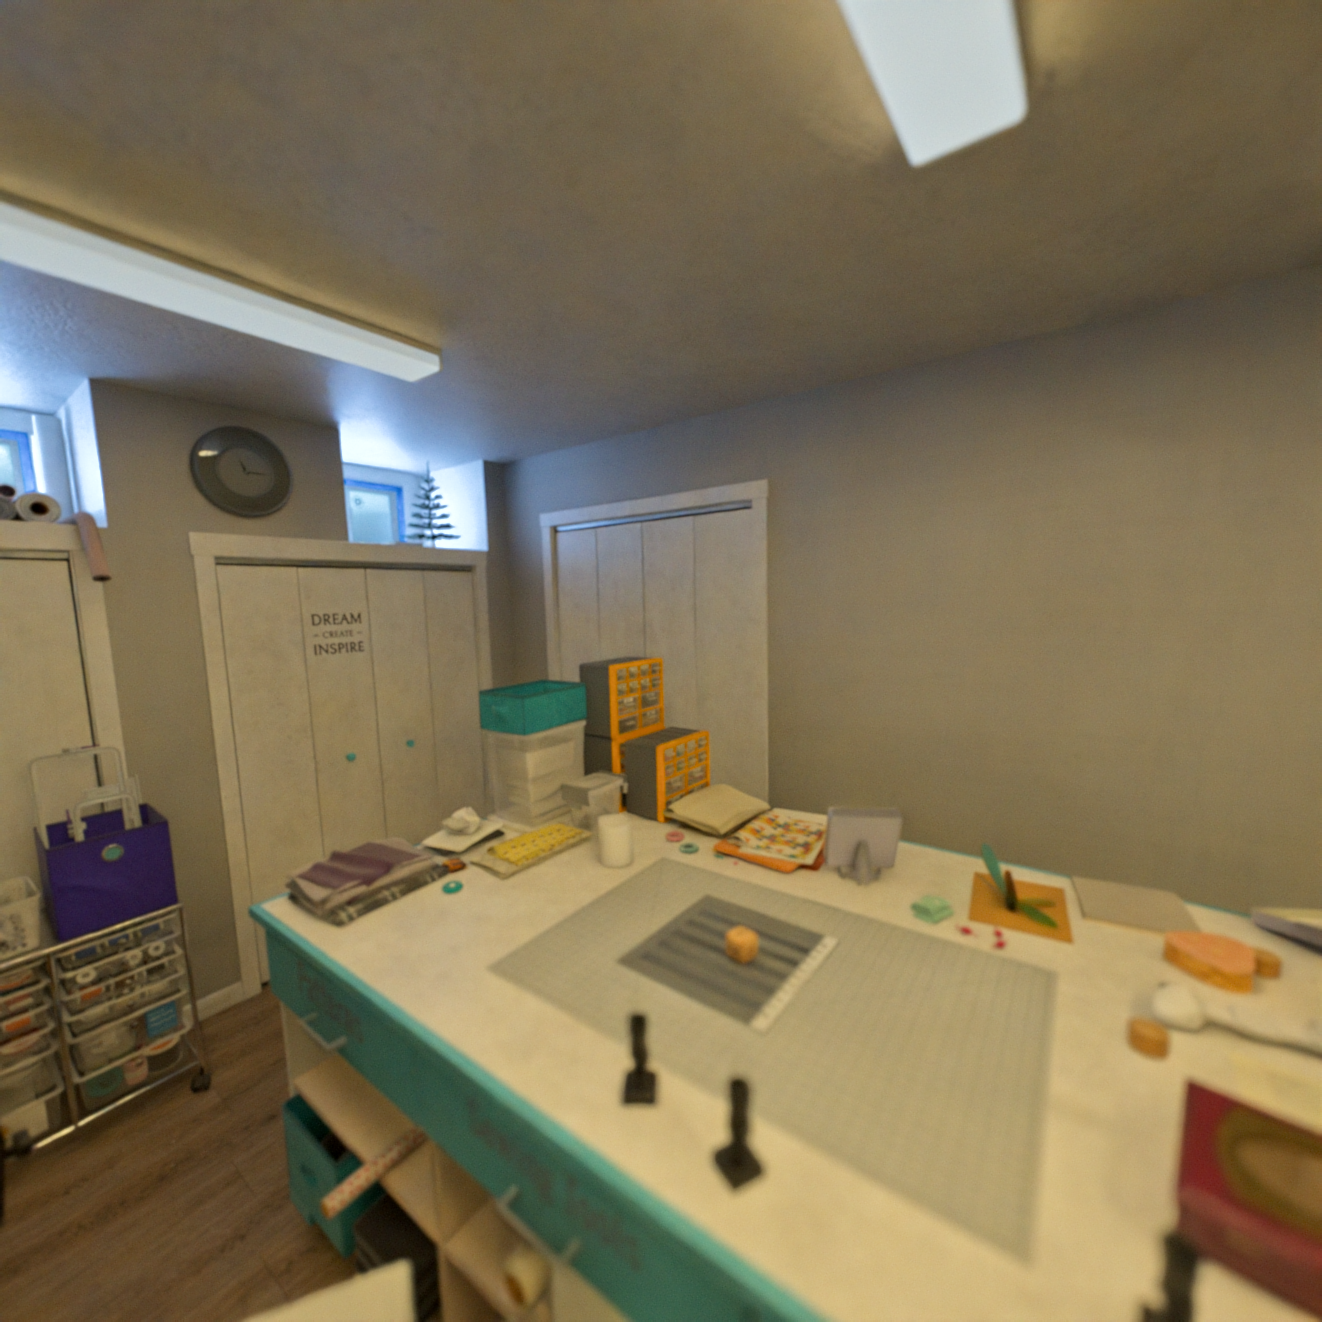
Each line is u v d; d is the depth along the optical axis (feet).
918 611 6.999
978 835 6.871
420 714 10.027
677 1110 2.738
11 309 5.039
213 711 7.591
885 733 7.384
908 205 3.972
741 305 5.280
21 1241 5.024
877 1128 2.610
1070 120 3.284
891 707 7.306
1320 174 3.769
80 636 6.614
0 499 6.130
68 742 6.594
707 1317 2.247
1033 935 4.053
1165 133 3.396
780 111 3.175
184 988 6.483
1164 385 5.502
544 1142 2.669
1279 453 5.111
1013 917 4.264
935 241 4.388
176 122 3.150
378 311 5.228
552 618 10.668
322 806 8.820
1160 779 5.829
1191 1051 3.010
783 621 8.042
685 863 5.261
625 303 5.194
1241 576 5.333
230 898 7.893
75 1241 5.013
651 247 4.375
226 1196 5.366
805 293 5.098
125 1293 4.622
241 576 7.838
